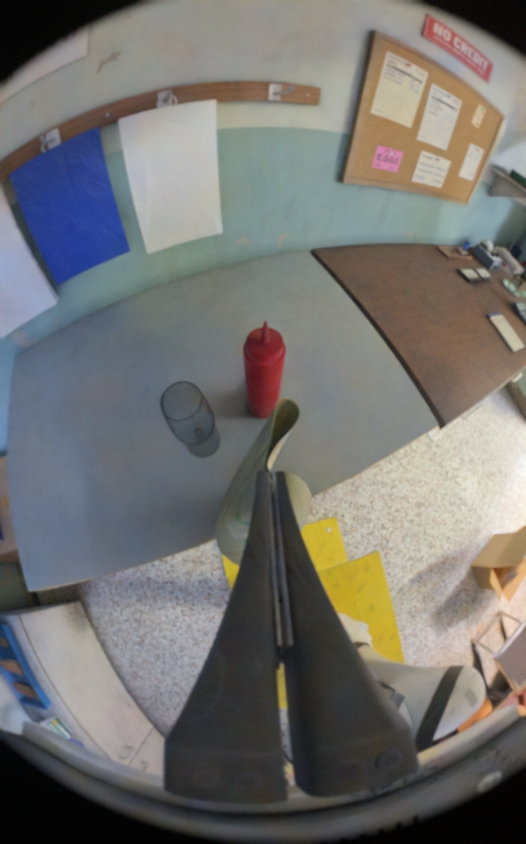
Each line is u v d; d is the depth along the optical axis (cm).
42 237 28.9
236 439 44.9
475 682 13.3
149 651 78.4
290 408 21.8
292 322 56.9
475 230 84.3
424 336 59.6
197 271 62.8
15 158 12.4
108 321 54.1
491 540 107.2
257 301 59.0
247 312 57.2
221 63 16.6
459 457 130.9
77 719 24.1
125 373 48.5
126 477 40.2
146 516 38.0
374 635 44.6
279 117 32.2
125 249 42.8
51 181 21.2
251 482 14.0
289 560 6.0
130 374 48.5
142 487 39.9
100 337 52.0
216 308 57.2
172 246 52.8
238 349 52.7
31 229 25.9
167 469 41.6
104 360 49.5
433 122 33.7
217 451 43.8
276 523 7.5
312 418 47.7
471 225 80.6
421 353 57.0
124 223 41.3
